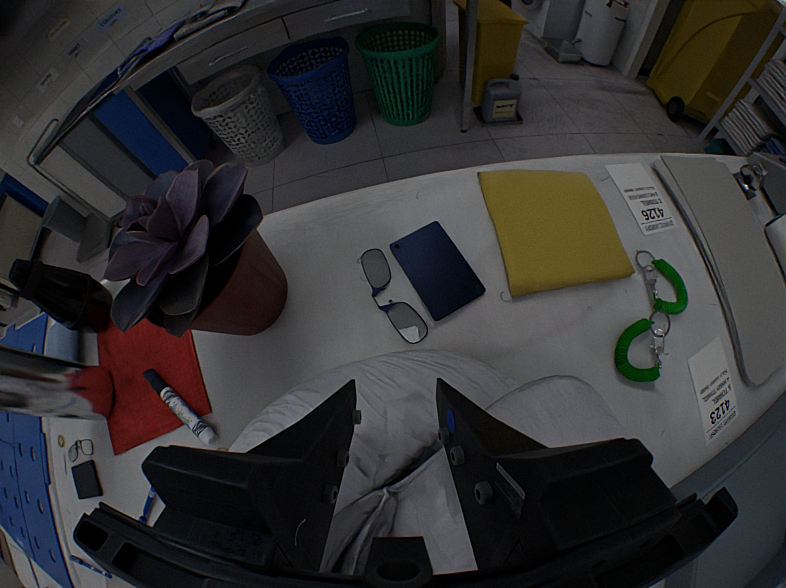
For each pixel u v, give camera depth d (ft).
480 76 4.235
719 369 0.635
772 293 0.617
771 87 1.214
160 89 3.387
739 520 0.388
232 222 0.571
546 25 5.188
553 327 0.800
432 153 4.574
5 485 0.708
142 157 3.904
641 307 0.772
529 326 0.812
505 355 0.793
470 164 4.416
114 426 0.836
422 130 4.790
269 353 0.876
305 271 0.955
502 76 4.235
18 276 0.548
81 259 4.991
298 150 4.996
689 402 0.636
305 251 0.981
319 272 0.947
